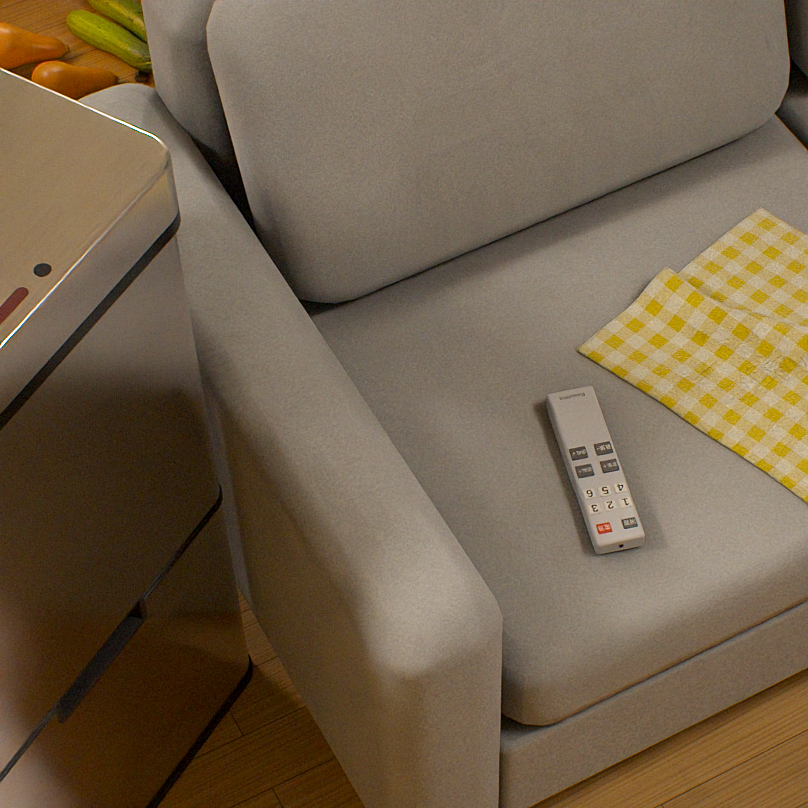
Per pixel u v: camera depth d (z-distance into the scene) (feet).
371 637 6.217
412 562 6.281
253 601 7.686
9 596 6.127
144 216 5.840
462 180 7.326
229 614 7.686
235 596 7.673
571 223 7.777
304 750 7.963
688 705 7.398
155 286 6.117
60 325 5.685
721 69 7.594
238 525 7.334
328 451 6.533
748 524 6.987
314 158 7.066
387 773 6.752
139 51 10.067
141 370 6.262
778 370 7.286
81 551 6.415
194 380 6.608
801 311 7.469
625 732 7.304
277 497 6.566
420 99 7.093
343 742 7.184
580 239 7.718
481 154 7.305
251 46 6.843
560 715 6.902
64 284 5.613
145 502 6.666
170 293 6.218
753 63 7.667
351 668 6.545
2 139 5.914
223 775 7.909
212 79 7.266
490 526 7.002
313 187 7.124
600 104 7.426
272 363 6.746
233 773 7.913
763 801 7.790
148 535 6.789
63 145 5.894
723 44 7.547
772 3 7.622
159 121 7.418
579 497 6.974
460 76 7.121
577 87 7.345
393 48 6.974
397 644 6.177
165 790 7.833
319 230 7.218
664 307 7.417
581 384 7.305
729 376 7.298
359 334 7.506
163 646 7.275
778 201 7.825
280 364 6.743
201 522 7.111
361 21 6.909
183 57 7.189
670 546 6.937
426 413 7.284
